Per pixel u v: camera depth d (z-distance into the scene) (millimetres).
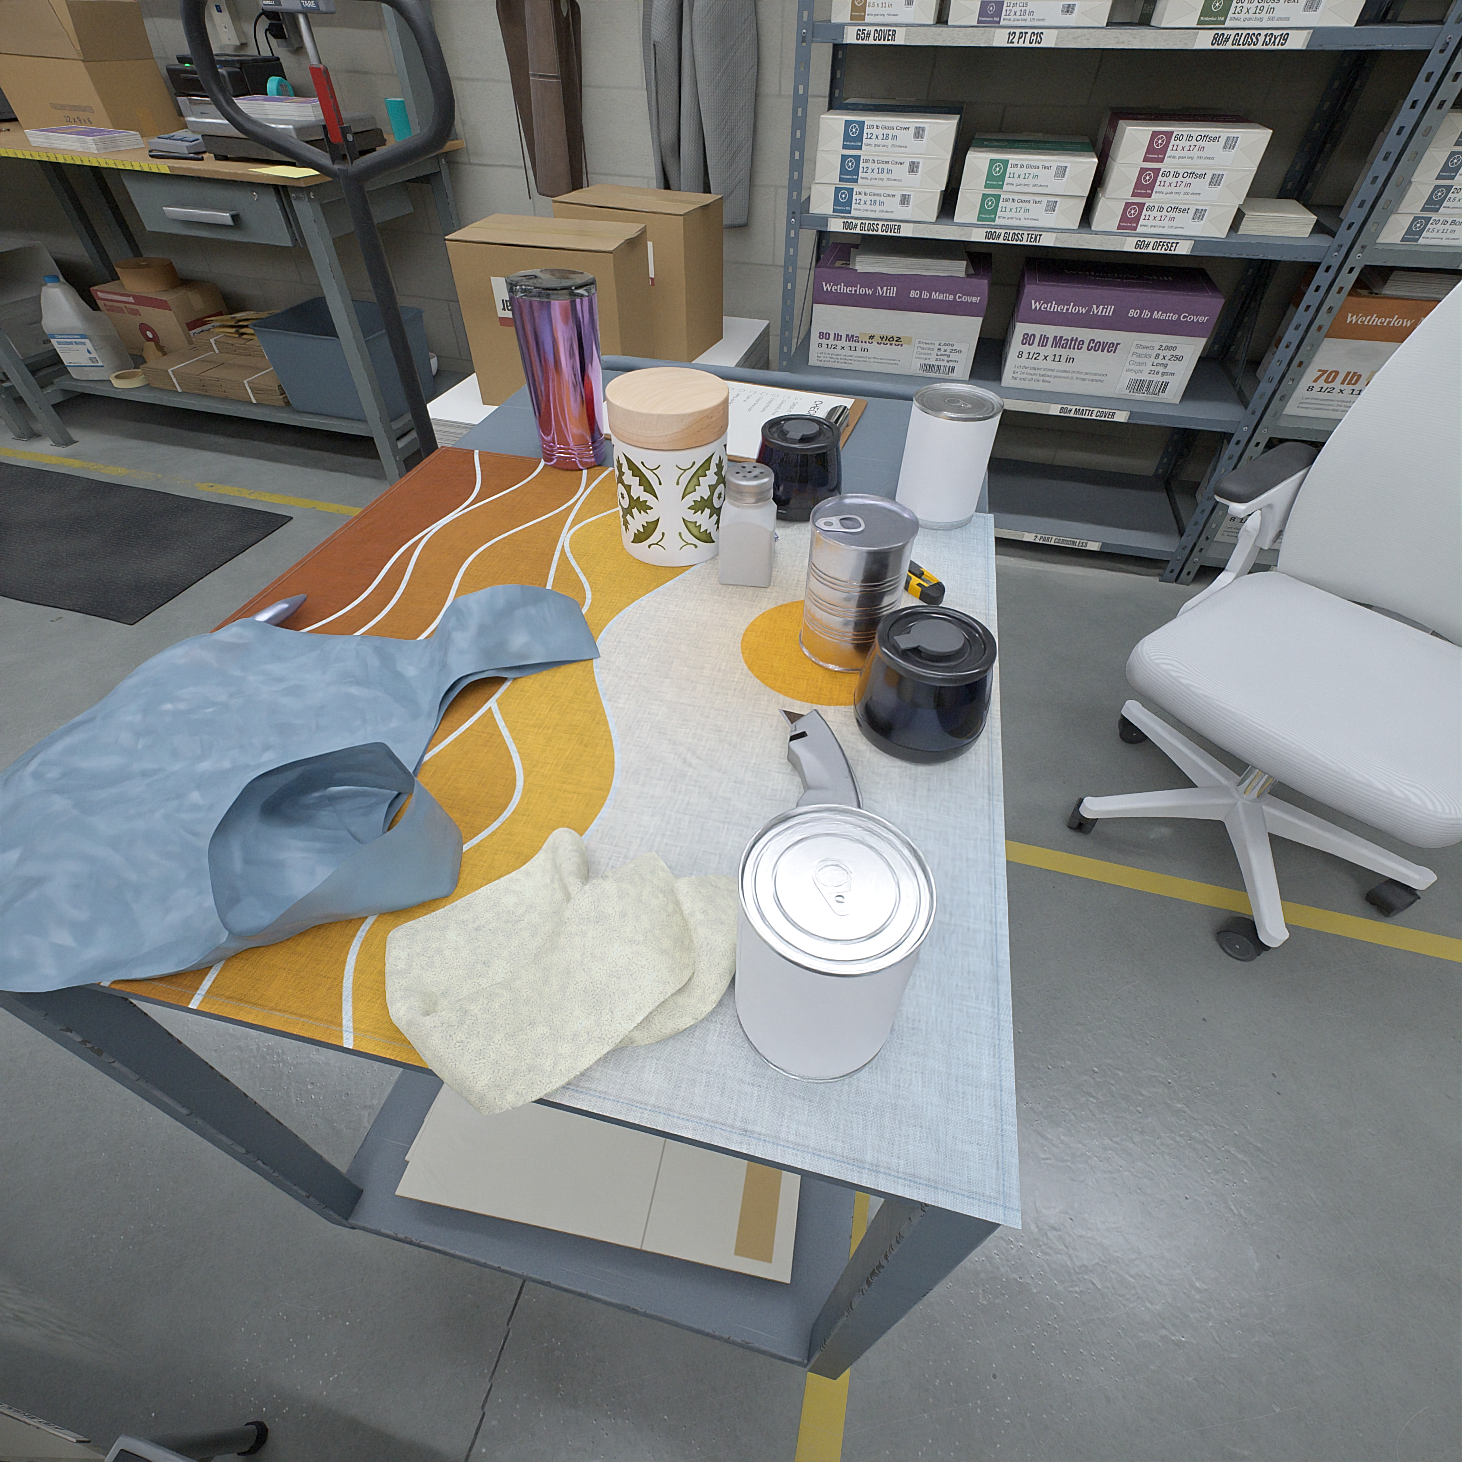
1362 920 1375
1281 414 1821
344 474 2592
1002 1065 357
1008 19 1507
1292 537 1338
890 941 285
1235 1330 950
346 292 2042
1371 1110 1140
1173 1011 1243
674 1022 359
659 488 615
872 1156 328
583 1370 910
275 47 2332
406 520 721
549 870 424
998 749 509
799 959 279
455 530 709
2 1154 1073
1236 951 1304
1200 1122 1121
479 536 702
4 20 1961
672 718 526
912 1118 339
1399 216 1583
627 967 362
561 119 2112
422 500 750
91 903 405
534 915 408
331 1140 1086
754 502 595
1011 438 2515
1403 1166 1087
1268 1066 1183
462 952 389
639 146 2240
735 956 374
